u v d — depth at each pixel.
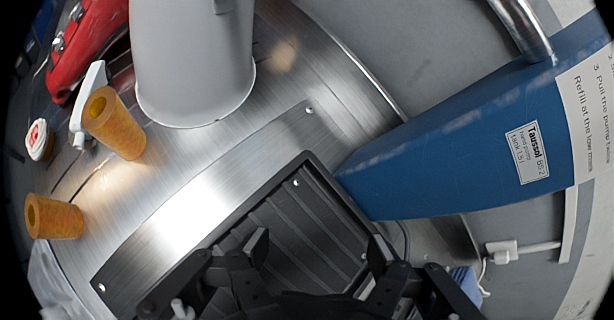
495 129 0.097
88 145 0.142
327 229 0.262
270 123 0.278
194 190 0.208
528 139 0.079
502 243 0.280
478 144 0.113
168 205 0.187
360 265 0.266
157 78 0.149
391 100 0.294
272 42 0.332
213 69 0.177
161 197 0.190
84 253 0.102
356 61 0.285
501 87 0.090
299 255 0.236
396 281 0.070
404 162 0.177
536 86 0.060
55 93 0.079
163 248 0.169
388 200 0.227
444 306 0.057
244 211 0.207
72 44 0.074
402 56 0.257
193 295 0.063
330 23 0.296
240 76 0.231
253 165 0.250
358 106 0.338
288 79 0.322
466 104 0.122
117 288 0.115
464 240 0.333
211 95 0.208
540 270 0.204
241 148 0.249
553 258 0.167
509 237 0.266
